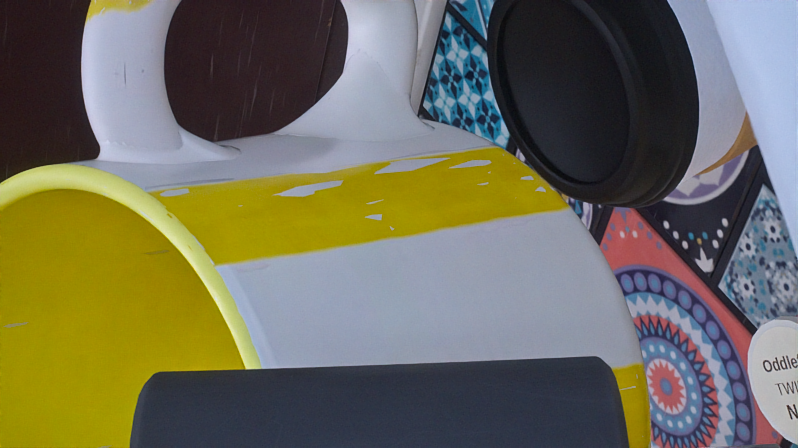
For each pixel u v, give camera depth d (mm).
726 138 432
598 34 416
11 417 294
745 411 579
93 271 298
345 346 235
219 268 230
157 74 250
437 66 667
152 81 249
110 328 310
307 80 691
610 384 169
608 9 410
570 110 435
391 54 289
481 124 655
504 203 273
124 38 247
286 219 245
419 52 677
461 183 273
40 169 252
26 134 617
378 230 253
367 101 286
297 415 166
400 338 242
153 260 310
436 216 262
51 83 607
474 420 165
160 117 251
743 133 434
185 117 662
